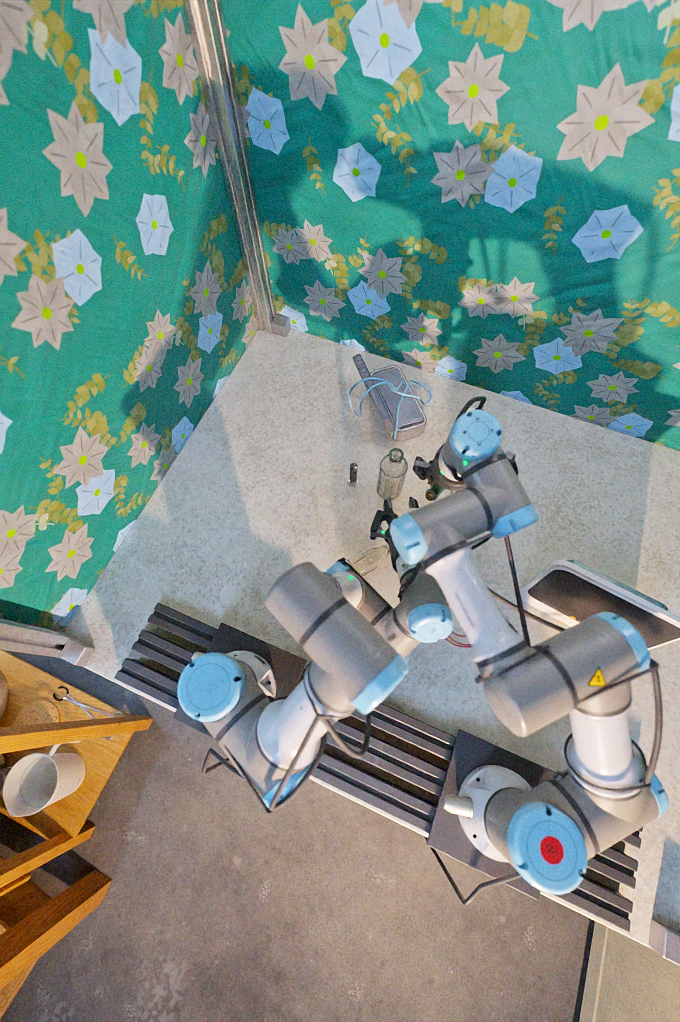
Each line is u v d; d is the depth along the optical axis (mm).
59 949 1338
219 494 993
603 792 536
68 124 540
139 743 1554
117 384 773
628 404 967
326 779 739
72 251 605
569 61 553
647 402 943
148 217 705
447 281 883
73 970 1319
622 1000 1098
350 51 630
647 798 552
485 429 546
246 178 846
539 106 601
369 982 1301
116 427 809
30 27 469
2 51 454
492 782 678
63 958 1330
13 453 632
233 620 883
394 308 993
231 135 761
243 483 1003
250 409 1082
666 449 1025
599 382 947
